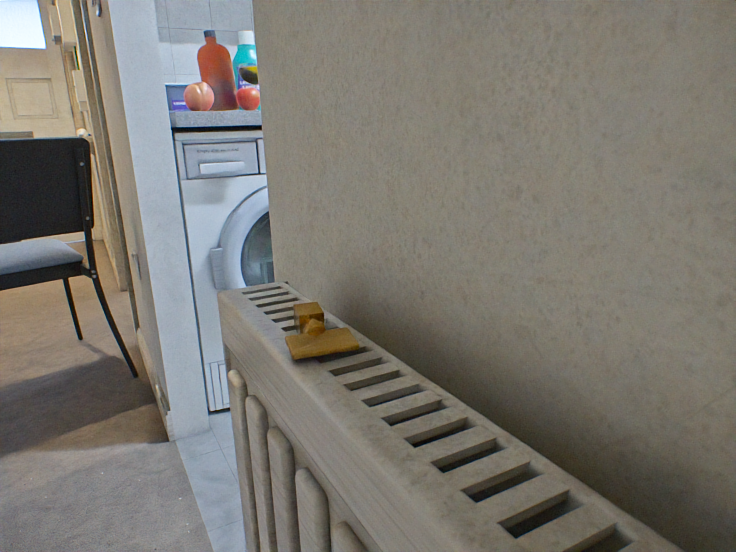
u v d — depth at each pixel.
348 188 0.278
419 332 0.238
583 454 0.164
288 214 0.366
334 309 0.321
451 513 0.116
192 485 1.321
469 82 0.183
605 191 0.142
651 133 0.128
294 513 0.220
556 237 0.160
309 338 0.202
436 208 0.212
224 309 0.274
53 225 1.695
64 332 2.396
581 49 0.142
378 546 0.145
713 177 0.117
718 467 0.127
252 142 1.494
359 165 0.263
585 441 0.163
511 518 0.115
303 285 0.363
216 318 1.572
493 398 0.199
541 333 0.172
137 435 1.550
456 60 0.187
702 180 0.120
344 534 0.166
